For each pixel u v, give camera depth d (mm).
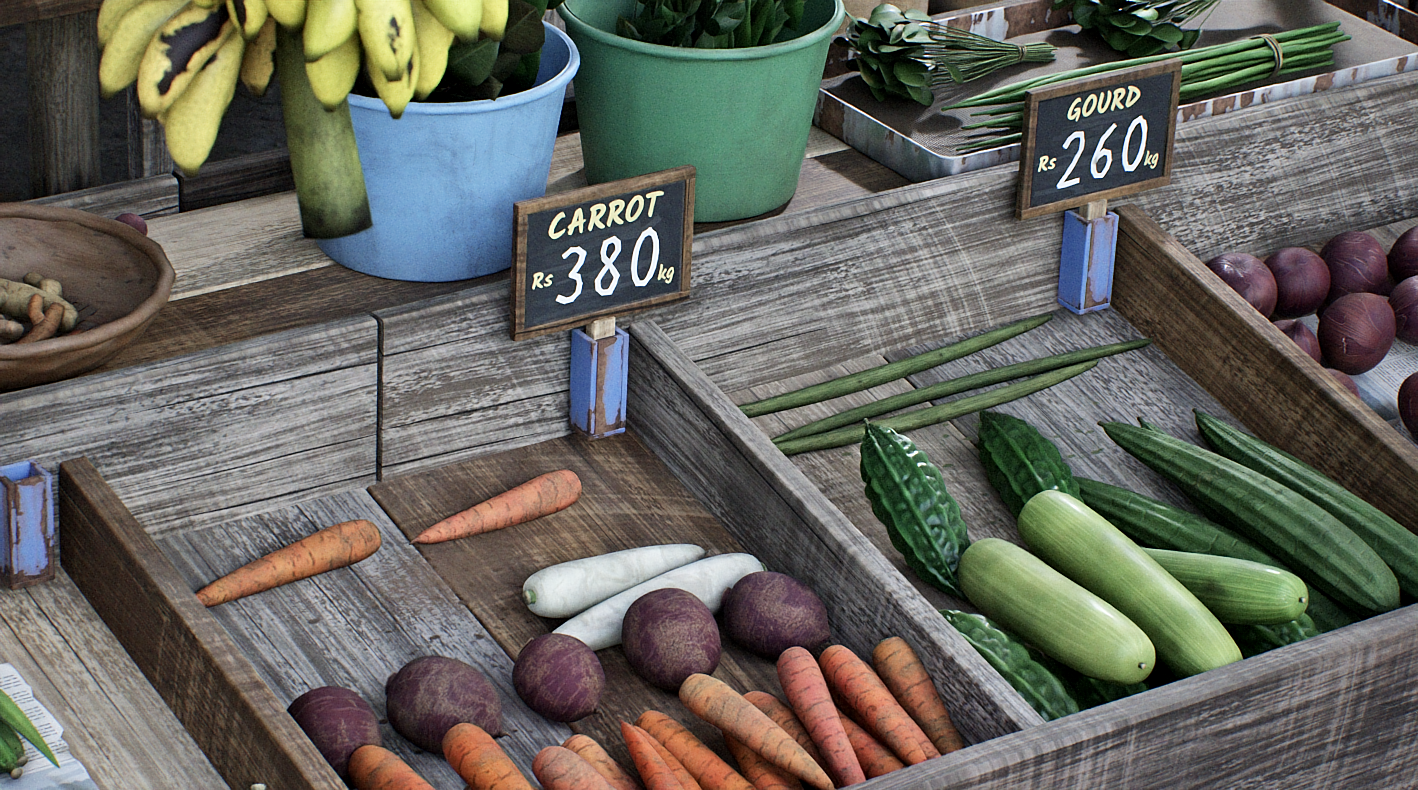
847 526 2824
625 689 2768
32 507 2708
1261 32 3485
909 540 2894
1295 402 3089
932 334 3167
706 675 2671
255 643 2745
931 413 3066
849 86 3326
